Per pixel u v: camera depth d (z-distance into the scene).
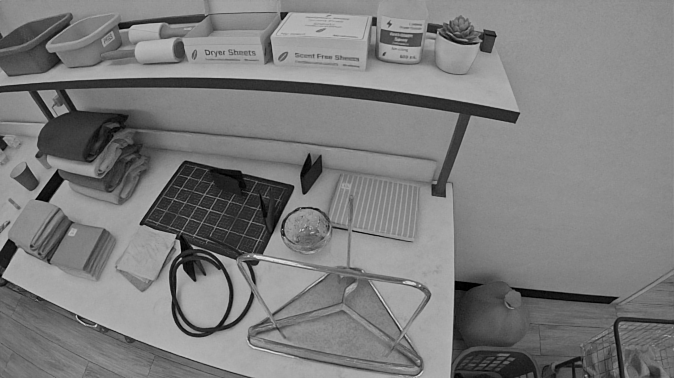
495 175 1.003
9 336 1.450
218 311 0.802
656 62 0.563
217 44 0.562
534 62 0.676
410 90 0.529
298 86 0.552
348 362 0.718
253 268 0.878
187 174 1.087
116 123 0.907
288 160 1.101
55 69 0.666
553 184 0.973
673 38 0.504
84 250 0.817
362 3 0.663
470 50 0.516
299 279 0.860
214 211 0.991
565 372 1.388
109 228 0.954
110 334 1.533
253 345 0.745
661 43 0.525
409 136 0.953
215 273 0.868
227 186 1.010
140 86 0.603
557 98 0.732
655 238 1.058
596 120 0.744
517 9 0.589
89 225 0.960
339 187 1.003
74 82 0.615
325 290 0.830
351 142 1.019
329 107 0.924
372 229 0.910
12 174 0.988
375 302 0.809
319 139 1.034
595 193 0.955
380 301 0.820
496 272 1.505
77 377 1.366
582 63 0.637
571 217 1.079
